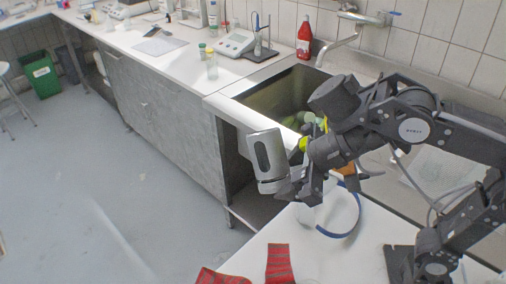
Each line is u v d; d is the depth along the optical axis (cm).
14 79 283.0
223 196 156.3
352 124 39.8
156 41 167.5
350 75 39.7
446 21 102.1
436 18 104.1
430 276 51.7
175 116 158.1
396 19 114.7
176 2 211.6
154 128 178.3
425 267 50.6
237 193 167.6
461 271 62.0
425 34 109.7
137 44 164.9
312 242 69.3
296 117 153.9
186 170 186.6
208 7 189.9
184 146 169.6
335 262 65.2
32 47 294.8
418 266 52.9
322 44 142.1
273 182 49.9
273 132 49.8
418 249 51.7
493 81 100.2
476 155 35.2
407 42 116.2
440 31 105.3
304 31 137.0
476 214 41.8
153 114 180.3
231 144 148.3
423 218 73.8
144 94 175.1
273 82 136.1
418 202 77.8
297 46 144.6
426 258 50.3
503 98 100.3
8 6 251.4
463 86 107.3
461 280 60.3
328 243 69.0
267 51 150.7
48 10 244.1
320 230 68.3
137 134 243.4
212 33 170.2
